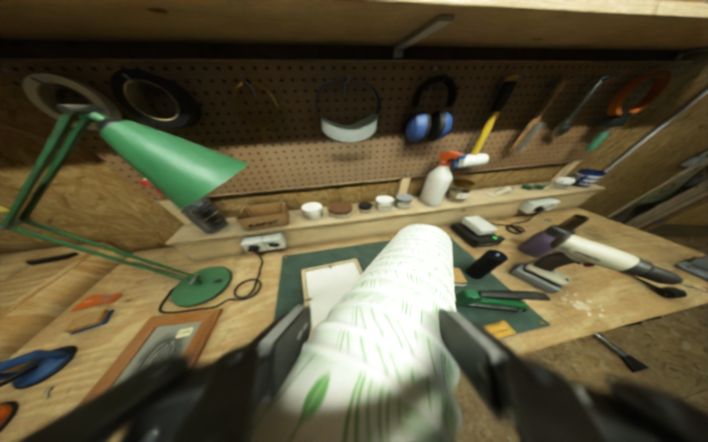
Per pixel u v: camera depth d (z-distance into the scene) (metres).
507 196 0.780
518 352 0.403
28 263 0.570
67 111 0.190
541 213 0.893
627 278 0.559
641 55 0.525
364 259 0.655
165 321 0.473
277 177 0.584
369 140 0.546
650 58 0.537
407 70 0.429
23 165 0.447
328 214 0.693
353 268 0.610
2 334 0.437
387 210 0.697
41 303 0.503
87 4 0.213
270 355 0.059
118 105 0.380
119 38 0.311
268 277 0.603
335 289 0.541
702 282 0.539
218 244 0.630
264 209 0.666
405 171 0.665
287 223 0.630
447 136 0.586
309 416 0.053
